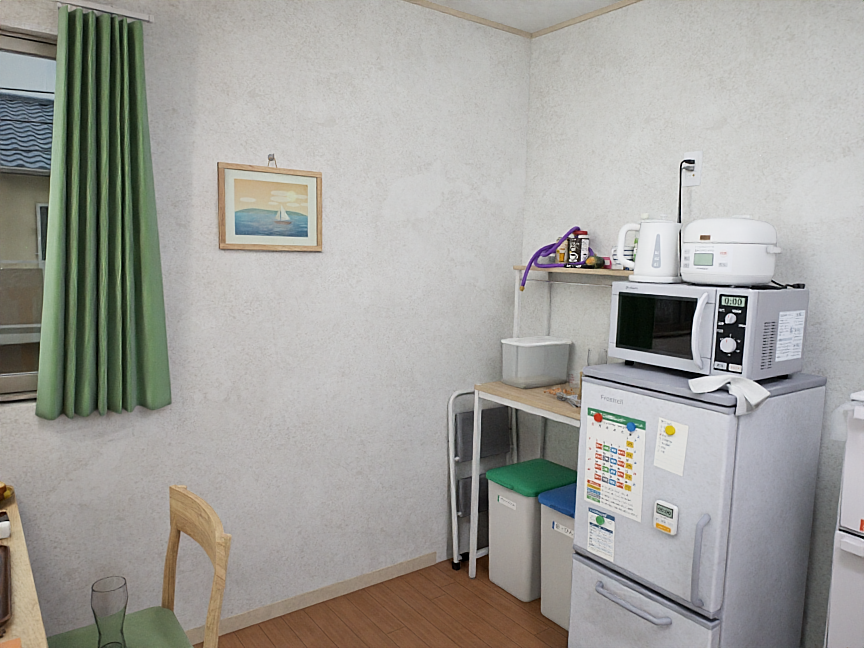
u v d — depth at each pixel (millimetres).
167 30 2013
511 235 2970
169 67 2028
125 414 2064
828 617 1680
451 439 2835
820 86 1952
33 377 1946
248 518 2353
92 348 1928
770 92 2072
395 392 2680
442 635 2369
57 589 2002
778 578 1888
